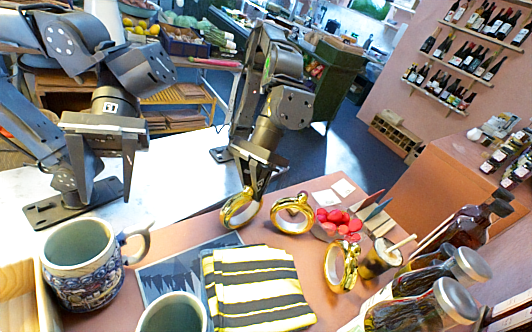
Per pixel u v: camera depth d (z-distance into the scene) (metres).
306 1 5.910
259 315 0.380
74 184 0.471
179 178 0.714
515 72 2.649
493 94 2.821
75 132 0.299
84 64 0.325
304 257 0.526
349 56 2.609
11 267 0.281
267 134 0.431
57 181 0.470
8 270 0.282
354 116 4.253
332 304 0.464
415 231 1.661
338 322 0.440
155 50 0.347
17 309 0.306
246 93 0.707
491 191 1.302
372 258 0.499
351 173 2.721
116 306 0.350
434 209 1.543
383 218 0.692
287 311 0.402
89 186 0.335
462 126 3.107
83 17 0.323
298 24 3.279
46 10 0.317
